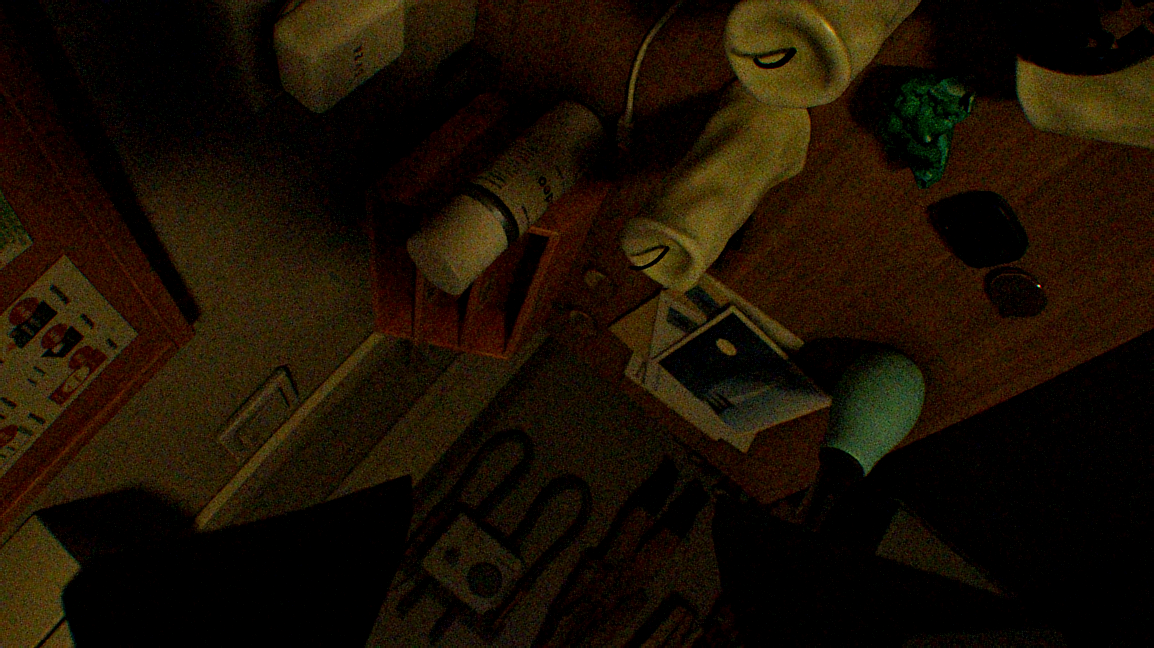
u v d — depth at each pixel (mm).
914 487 2166
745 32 233
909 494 2211
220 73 285
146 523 571
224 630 90
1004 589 2221
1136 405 1403
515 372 1906
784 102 245
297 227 488
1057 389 1529
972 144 332
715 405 657
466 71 544
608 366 755
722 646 2157
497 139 523
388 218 533
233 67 272
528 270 689
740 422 651
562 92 494
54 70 233
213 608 89
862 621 106
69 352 328
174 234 370
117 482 482
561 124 469
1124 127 232
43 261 275
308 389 720
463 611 2167
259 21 253
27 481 356
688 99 430
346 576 127
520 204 445
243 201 409
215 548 101
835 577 115
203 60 287
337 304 642
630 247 364
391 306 684
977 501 2011
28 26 211
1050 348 385
